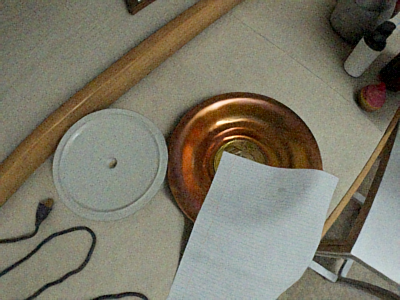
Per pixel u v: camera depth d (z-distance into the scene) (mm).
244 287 441
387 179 621
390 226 581
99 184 471
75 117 502
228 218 446
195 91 577
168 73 592
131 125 504
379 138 544
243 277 440
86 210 444
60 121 476
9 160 448
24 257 455
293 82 586
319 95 576
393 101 577
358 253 562
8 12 292
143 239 473
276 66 600
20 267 449
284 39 628
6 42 311
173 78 587
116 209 447
